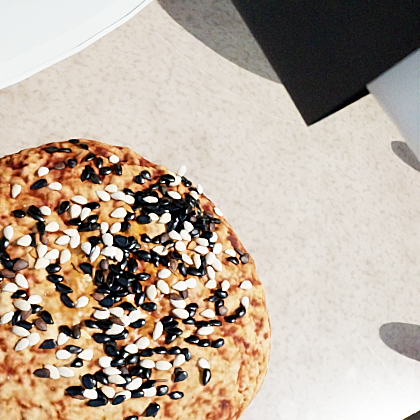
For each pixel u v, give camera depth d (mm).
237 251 125
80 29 124
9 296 100
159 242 116
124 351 103
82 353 100
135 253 113
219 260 121
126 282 107
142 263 113
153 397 102
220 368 110
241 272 123
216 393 108
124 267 110
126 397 99
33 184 113
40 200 111
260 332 120
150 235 116
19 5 128
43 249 105
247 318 118
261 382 119
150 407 100
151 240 115
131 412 99
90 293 106
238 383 112
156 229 117
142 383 103
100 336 103
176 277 113
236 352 113
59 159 119
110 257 109
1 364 95
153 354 105
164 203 119
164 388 103
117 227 113
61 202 112
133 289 108
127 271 110
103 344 103
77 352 100
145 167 125
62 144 122
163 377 104
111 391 99
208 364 109
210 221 124
